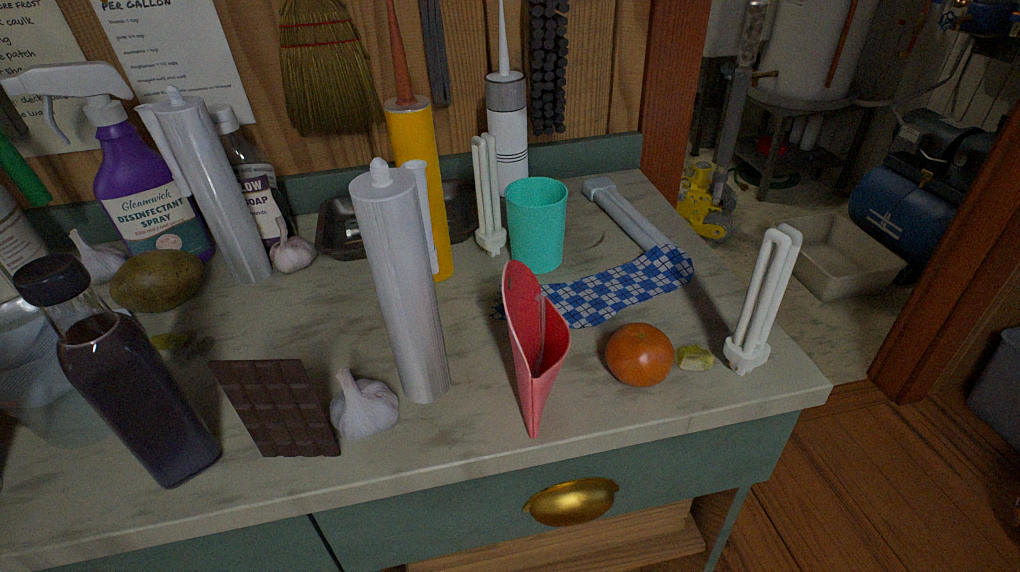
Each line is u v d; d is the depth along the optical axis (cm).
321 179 76.3
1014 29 168.6
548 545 72.4
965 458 140.8
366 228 38.0
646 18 74.0
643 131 82.7
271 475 44.6
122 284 57.8
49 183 71.1
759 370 51.3
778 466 141.4
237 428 48.6
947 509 130.2
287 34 63.0
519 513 53.9
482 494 50.3
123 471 45.5
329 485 43.6
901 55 205.9
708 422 48.8
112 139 57.9
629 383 48.8
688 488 58.2
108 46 63.0
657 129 82.9
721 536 73.3
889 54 224.8
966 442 144.5
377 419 45.0
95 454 47.0
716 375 51.0
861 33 212.1
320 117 69.7
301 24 62.2
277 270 68.1
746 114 329.0
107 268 65.6
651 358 47.1
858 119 246.2
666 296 60.6
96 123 56.9
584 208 77.0
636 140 82.9
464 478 46.2
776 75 228.8
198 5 62.1
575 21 72.3
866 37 216.4
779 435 55.1
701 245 68.3
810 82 222.9
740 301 59.4
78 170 70.9
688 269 63.4
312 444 44.6
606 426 47.0
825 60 216.6
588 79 77.6
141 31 62.5
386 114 52.3
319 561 51.7
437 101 70.4
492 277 64.9
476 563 71.3
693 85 79.6
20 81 52.1
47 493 44.1
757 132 313.1
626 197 79.0
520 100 63.1
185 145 54.3
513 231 62.2
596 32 73.7
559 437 46.3
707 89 269.8
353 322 59.5
